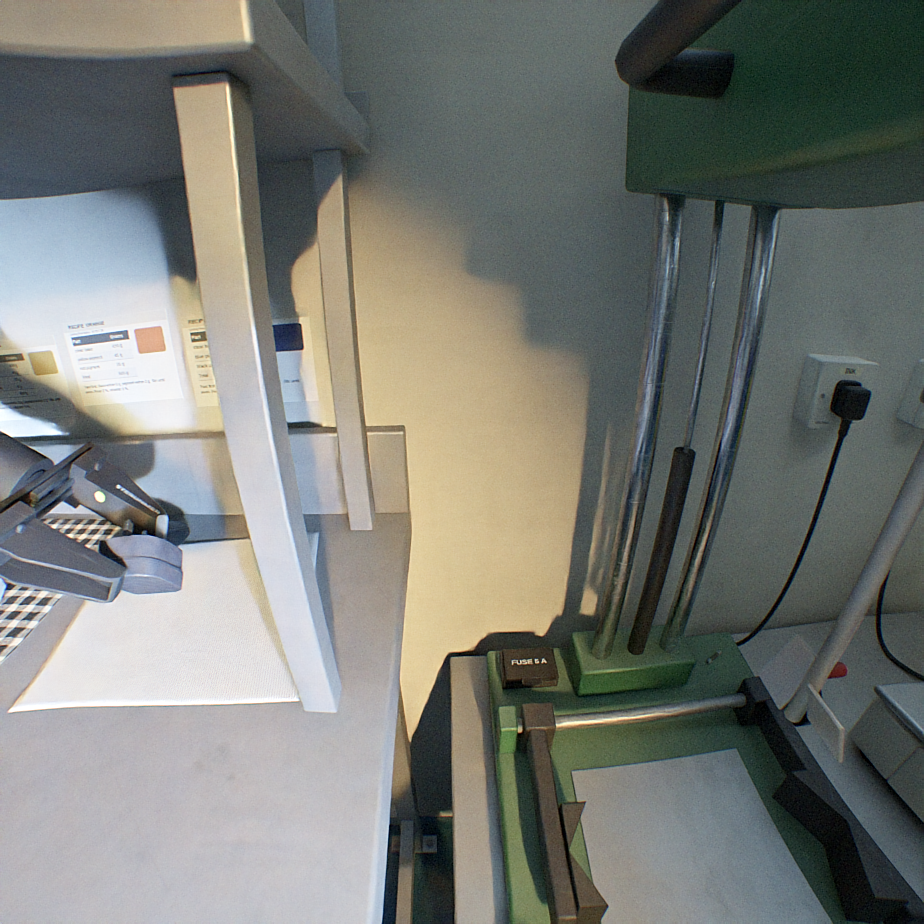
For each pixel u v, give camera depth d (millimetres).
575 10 361
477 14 362
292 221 448
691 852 390
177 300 479
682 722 524
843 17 136
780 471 587
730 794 435
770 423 555
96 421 541
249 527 251
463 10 361
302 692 315
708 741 496
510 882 381
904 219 439
